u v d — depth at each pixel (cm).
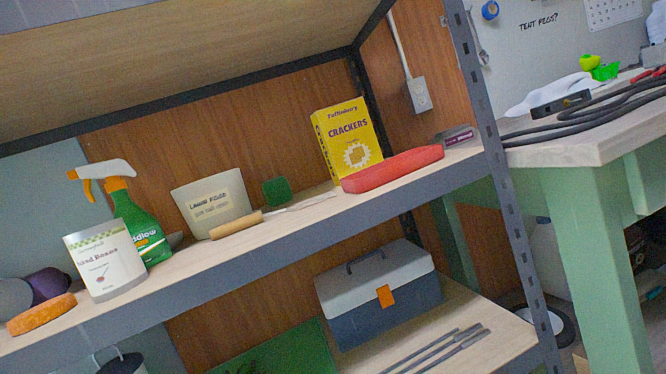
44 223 69.8
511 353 51.9
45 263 70.2
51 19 32.1
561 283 89.8
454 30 44.8
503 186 50.7
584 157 38.3
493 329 58.4
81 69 48.4
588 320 53.3
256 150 81.8
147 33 45.2
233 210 62.3
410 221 93.4
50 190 69.9
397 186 44.1
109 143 72.6
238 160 80.6
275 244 39.3
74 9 32.6
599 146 36.6
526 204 61.3
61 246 70.9
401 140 93.1
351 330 66.7
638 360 47.5
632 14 116.8
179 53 54.9
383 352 62.9
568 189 47.8
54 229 70.4
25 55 40.1
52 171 69.8
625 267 45.8
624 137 37.6
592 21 111.5
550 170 49.5
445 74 96.3
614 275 45.8
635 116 41.6
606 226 44.4
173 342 78.3
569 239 50.9
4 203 67.7
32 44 38.5
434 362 54.8
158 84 65.0
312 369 65.3
